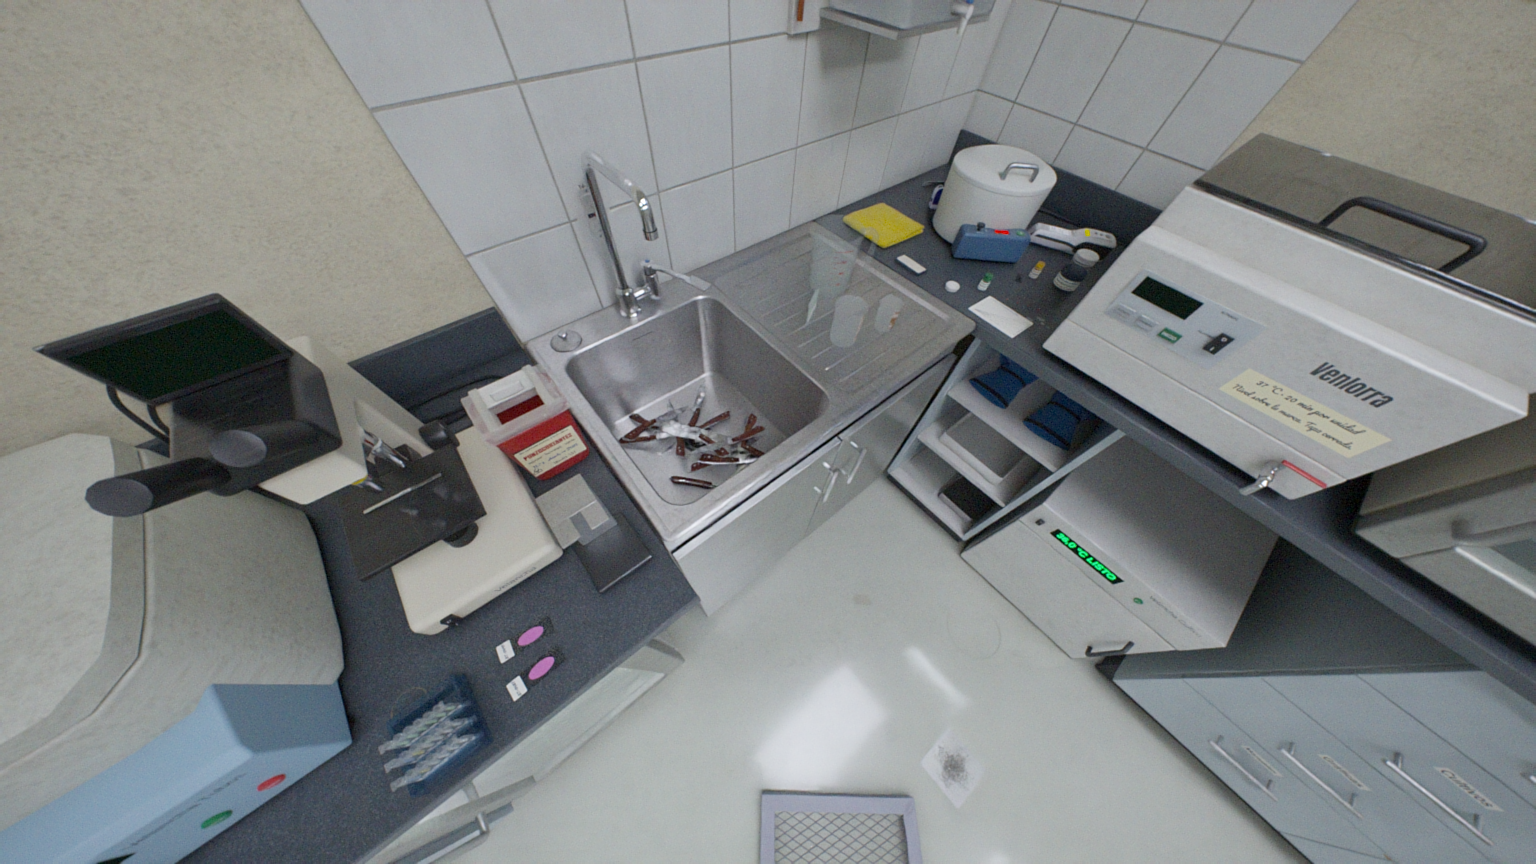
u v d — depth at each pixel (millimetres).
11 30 337
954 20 723
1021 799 1152
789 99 843
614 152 703
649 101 683
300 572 523
